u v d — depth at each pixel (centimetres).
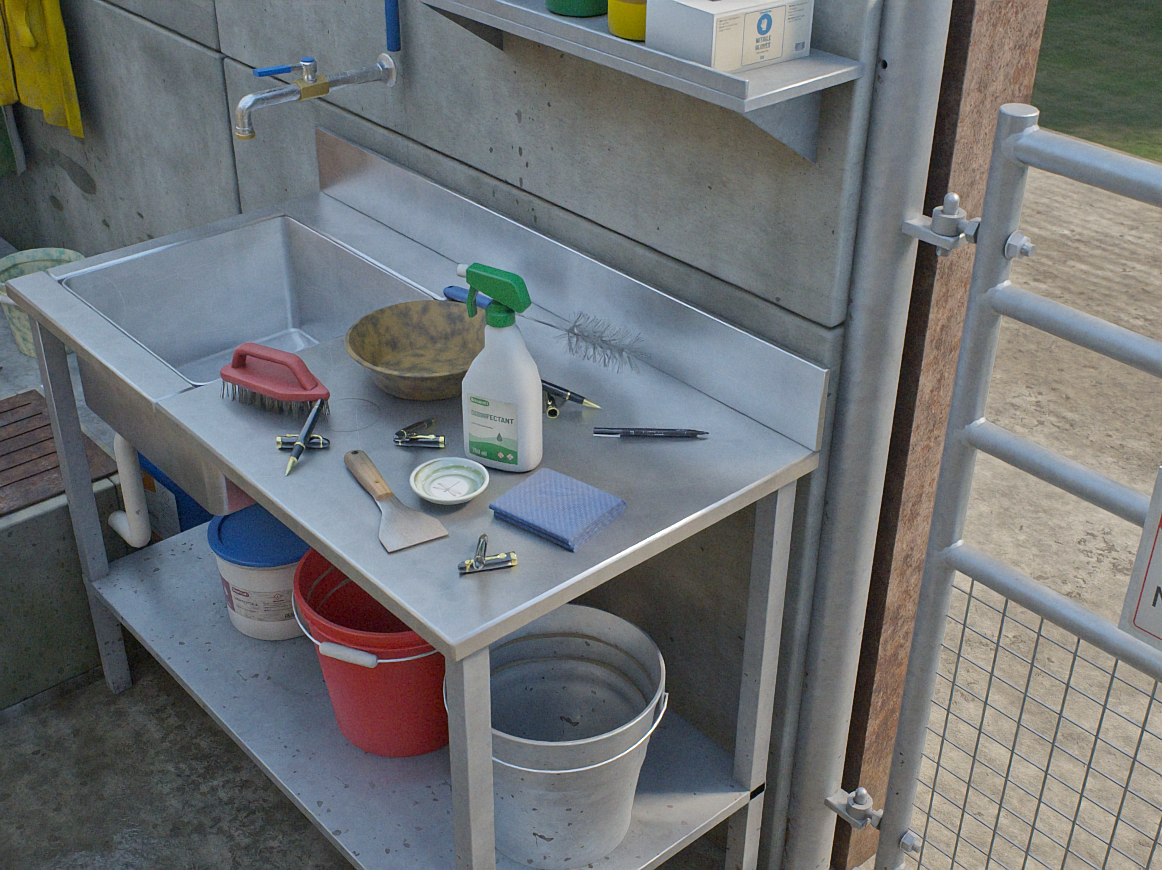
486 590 159.5
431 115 227.3
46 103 320.3
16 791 246.7
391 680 206.8
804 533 194.7
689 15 153.3
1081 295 418.5
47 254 353.4
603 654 208.4
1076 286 423.7
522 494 172.7
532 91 206.0
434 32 219.1
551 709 214.2
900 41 158.2
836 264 173.6
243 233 246.2
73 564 257.1
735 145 179.2
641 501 174.8
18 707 261.4
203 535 266.8
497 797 194.1
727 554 208.9
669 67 154.8
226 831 239.4
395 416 191.5
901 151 164.2
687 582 218.6
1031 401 365.2
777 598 195.5
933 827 241.8
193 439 187.6
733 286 189.9
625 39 166.4
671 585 222.0
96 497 254.7
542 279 217.0
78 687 268.7
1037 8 168.0
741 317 189.5
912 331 182.2
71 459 241.5
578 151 202.8
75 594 259.9
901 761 201.2
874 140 165.4
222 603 249.5
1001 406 362.9
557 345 209.3
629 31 164.9
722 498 175.6
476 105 217.4
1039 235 455.6
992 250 160.5
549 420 191.1
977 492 329.2
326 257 244.0
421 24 221.0
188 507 280.7
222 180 291.6
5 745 256.2
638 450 184.8
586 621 207.4
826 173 169.6
